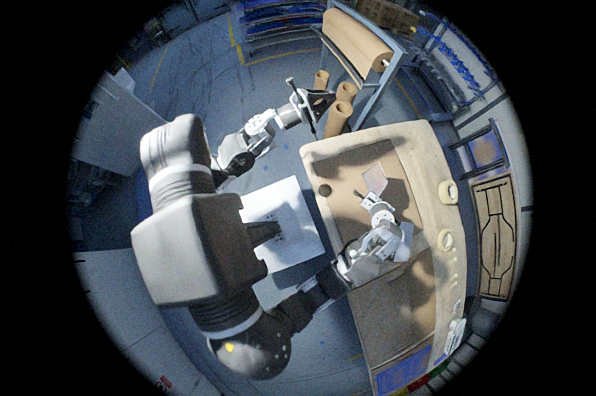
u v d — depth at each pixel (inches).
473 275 49.33
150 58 69.85
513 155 22.96
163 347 35.50
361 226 24.36
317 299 13.13
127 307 30.24
